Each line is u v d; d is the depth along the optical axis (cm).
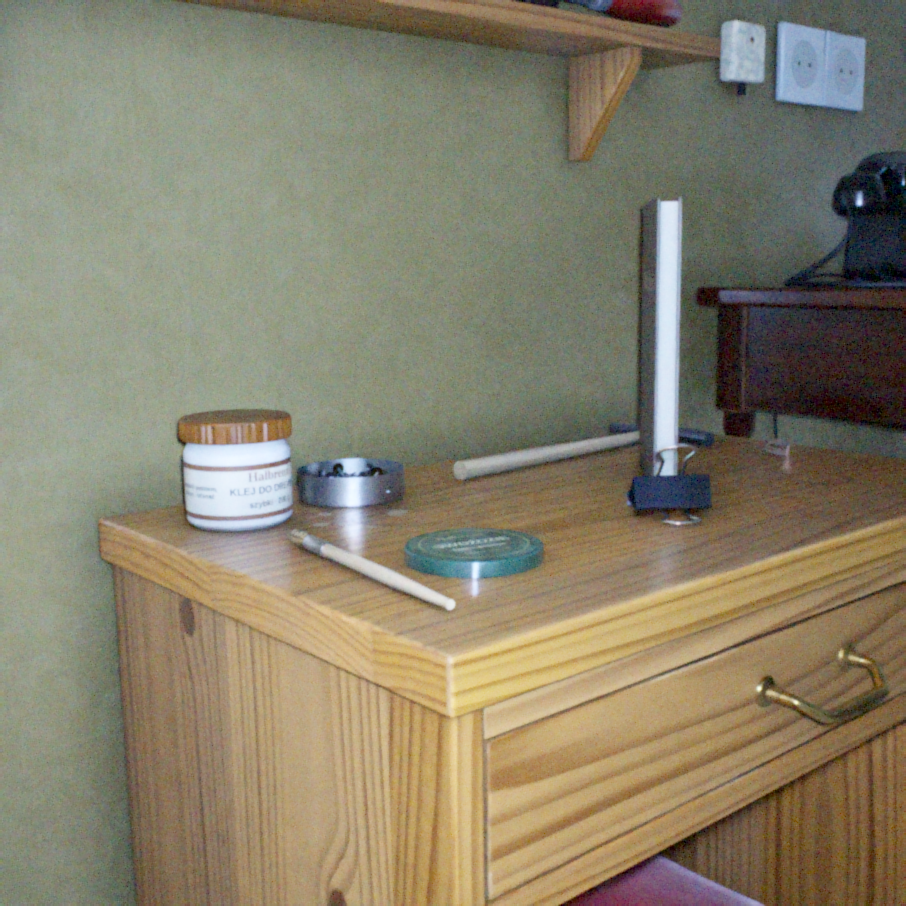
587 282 109.6
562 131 105.0
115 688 82.6
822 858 103.6
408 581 58.7
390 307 94.6
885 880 98.9
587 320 110.3
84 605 80.3
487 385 102.8
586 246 108.9
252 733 66.1
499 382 103.7
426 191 95.6
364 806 57.8
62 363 77.2
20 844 79.4
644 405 89.1
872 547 72.2
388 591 59.5
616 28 95.9
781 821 106.6
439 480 89.1
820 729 72.5
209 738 70.6
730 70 117.2
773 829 107.5
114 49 76.9
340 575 62.7
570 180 106.4
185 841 75.3
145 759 78.7
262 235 85.9
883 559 73.3
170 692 74.2
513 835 54.9
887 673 77.4
